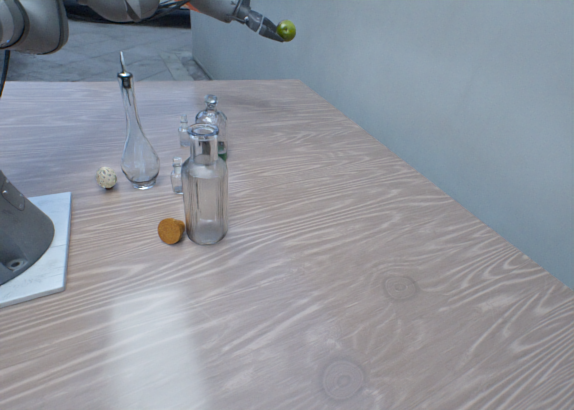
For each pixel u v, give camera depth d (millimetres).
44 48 721
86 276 599
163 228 682
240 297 611
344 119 1393
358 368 535
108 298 571
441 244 821
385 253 765
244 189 885
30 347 493
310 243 755
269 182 929
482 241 856
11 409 434
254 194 874
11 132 941
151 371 487
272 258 701
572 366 602
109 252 650
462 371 559
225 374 498
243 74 2708
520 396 542
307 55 1792
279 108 1384
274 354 533
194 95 1363
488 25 945
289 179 957
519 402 534
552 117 845
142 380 476
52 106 1101
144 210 761
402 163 1145
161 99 1281
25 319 525
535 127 882
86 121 1055
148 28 5072
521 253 840
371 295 660
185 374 490
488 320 653
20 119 1004
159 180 861
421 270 737
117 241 675
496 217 1022
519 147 926
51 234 636
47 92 1180
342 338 574
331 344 562
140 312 558
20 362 477
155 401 458
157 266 639
